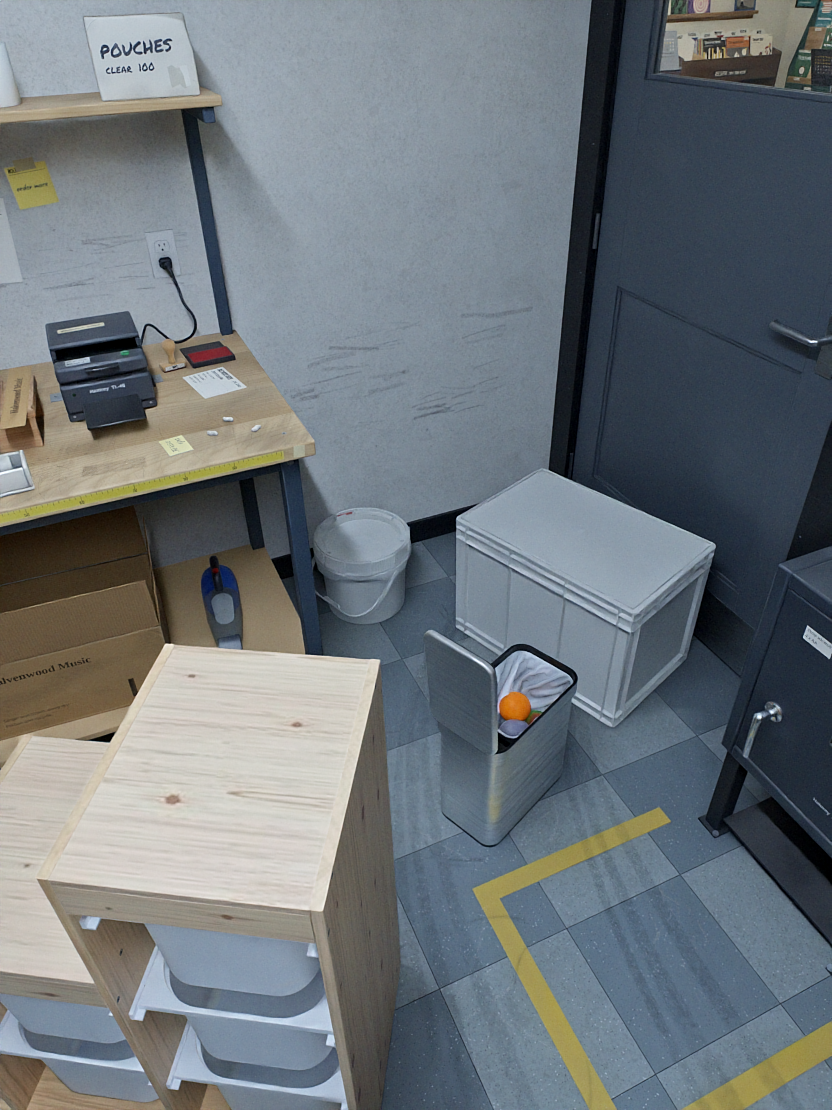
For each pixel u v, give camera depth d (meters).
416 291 2.334
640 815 1.905
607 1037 1.511
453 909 1.727
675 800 1.939
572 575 1.997
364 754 1.019
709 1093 1.430
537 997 1.572
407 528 2.452
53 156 1.789
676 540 2.108
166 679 1.091
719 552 2.215
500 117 2.154
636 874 1.782
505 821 1.823
